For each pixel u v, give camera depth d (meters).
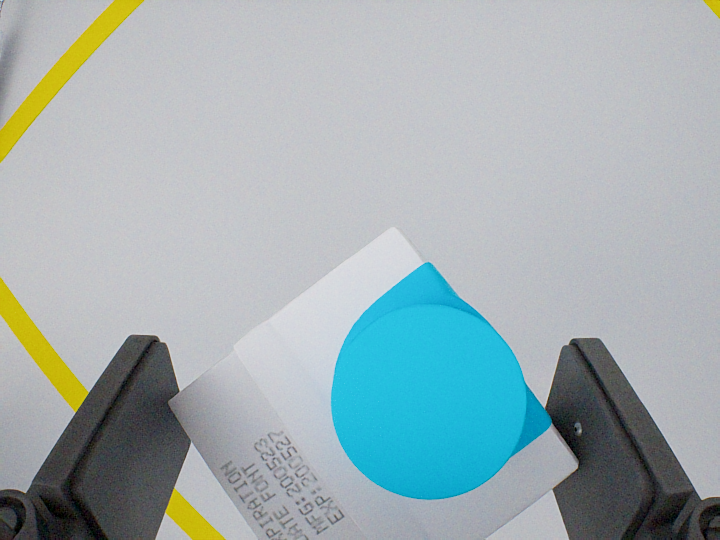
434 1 0.360
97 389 0.075
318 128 0.368
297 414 0.086
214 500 0.380
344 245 0.369
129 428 0.075
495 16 0.358
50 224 0.383
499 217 0.362
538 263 0.361
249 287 0.374
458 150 0.362
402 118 0.364
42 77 0.381
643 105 0.353
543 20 0.356
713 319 0.353
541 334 0.362
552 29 0.356
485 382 0.069
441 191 0.364
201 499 0.381
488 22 0.358
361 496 0.082
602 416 0.073
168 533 0.384
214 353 0.377
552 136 0.358
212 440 0.089
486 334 0.070
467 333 0.070
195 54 0.372
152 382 0.085
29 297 0.386
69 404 0.386
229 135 0.372
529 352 0.363
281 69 0.369
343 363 0.072
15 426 0.391
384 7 0.363
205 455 0.089
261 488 0.086
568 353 0.089
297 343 0.088
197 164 0.374
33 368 0.388
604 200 0.357
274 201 0.371
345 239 0.369
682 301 0.355
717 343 0.353
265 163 0.371
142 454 0.079
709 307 0.353
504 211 0.362
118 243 0.380
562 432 0.090
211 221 0.375
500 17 0.358
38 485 0.057
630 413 0.071
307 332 0.088
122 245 0.379
